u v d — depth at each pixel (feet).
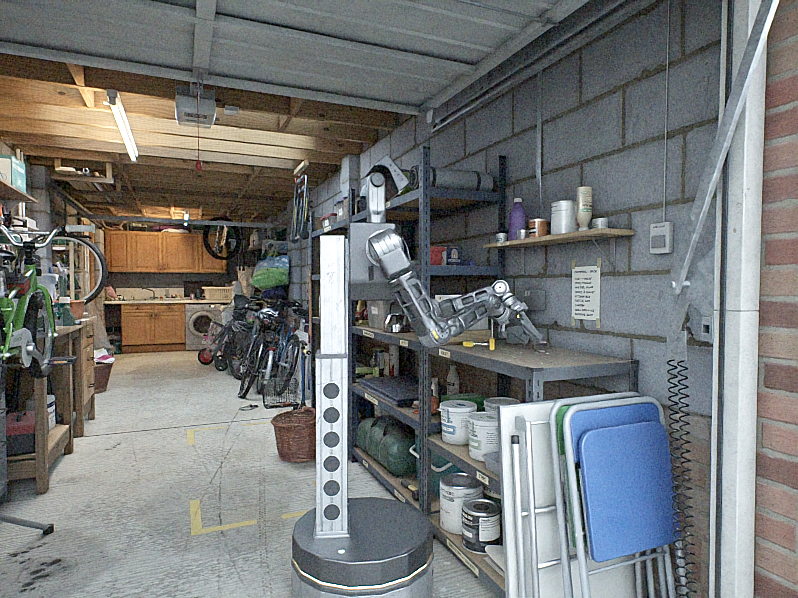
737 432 4.100
